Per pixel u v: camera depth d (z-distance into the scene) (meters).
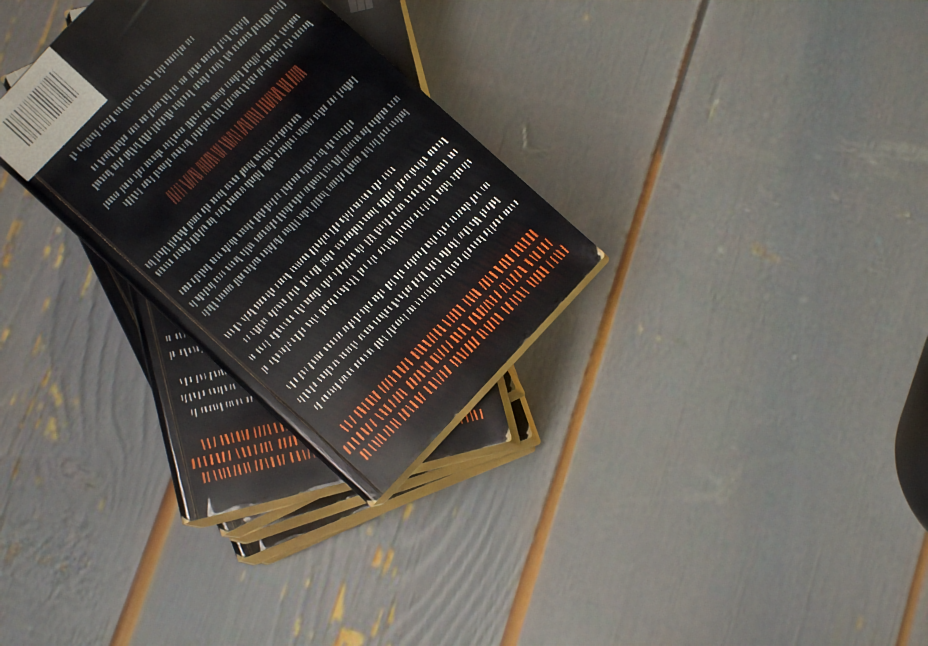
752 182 0.824
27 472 0.806
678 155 0.828
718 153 0.828
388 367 0.678
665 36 0.841
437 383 0.677
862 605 0.781
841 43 0.838
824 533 0.788
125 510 0.800
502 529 0.793
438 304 0.682
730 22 0.842
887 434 0.797
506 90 0.838
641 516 0.792
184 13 0.699
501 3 0.848
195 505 0.691
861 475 0.793
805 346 0.807
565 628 0.783
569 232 0.686
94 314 0.821
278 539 0.752
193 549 0.796
